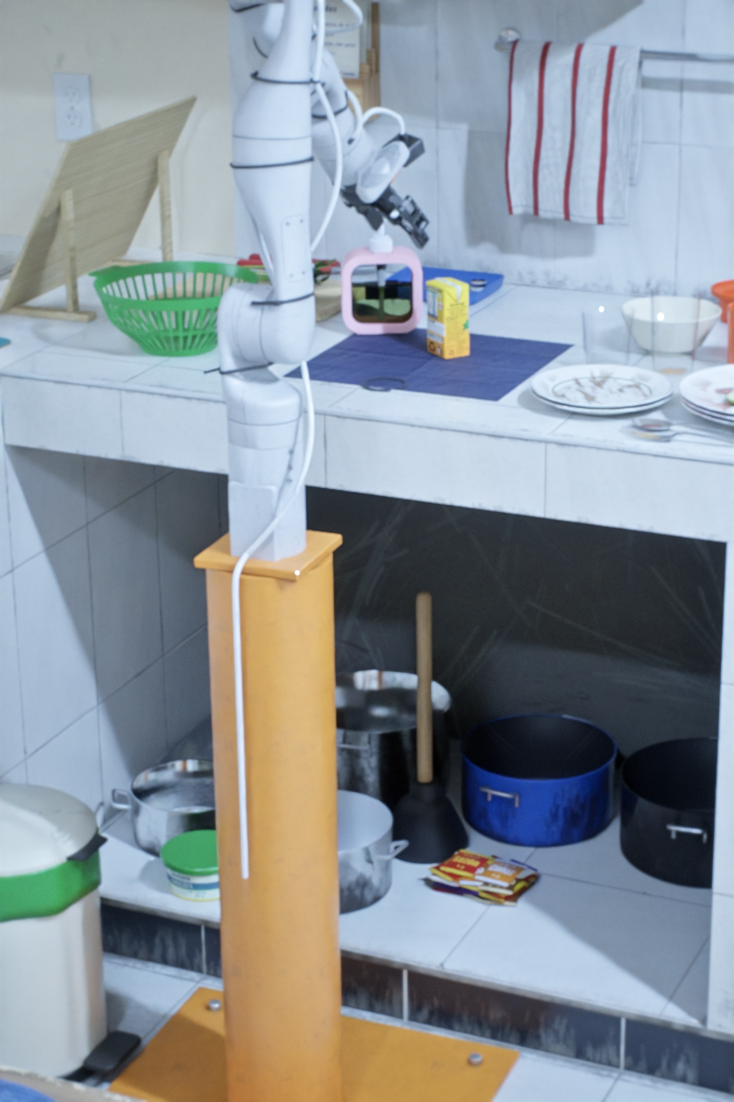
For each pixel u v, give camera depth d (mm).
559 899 3615
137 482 3821
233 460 2902
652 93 3634
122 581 3819
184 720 4084
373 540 4094
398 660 4152
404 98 3805
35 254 3637
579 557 3941
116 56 3996
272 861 3032
